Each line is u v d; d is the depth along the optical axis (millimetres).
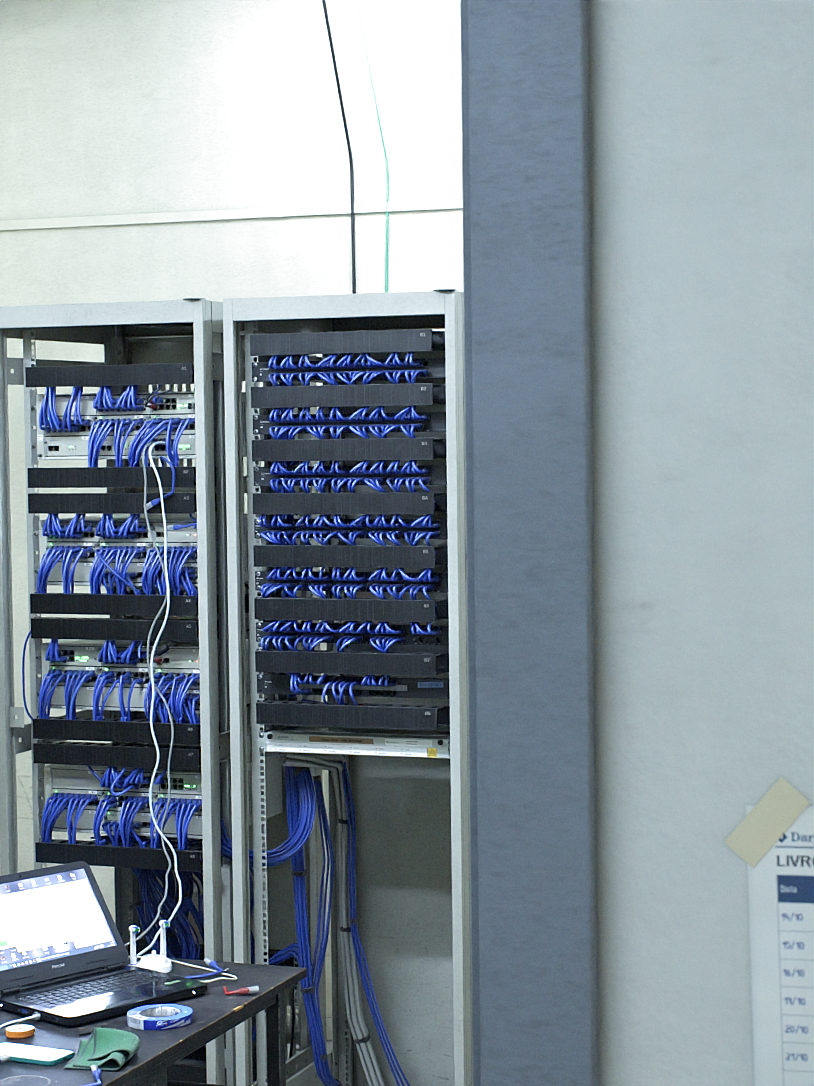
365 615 5079
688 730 1087
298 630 5145
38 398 5454
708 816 1085
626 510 1092
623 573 1094
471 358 1110
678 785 1090
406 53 6676
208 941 5237
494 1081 1112
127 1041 3953
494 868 1106
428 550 5021
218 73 6882
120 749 5360
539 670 1094
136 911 6031
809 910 1070
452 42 6626
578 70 1072
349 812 5584
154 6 6943
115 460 5335
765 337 1065
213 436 5223
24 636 7204
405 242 6706
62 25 7052
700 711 1084
